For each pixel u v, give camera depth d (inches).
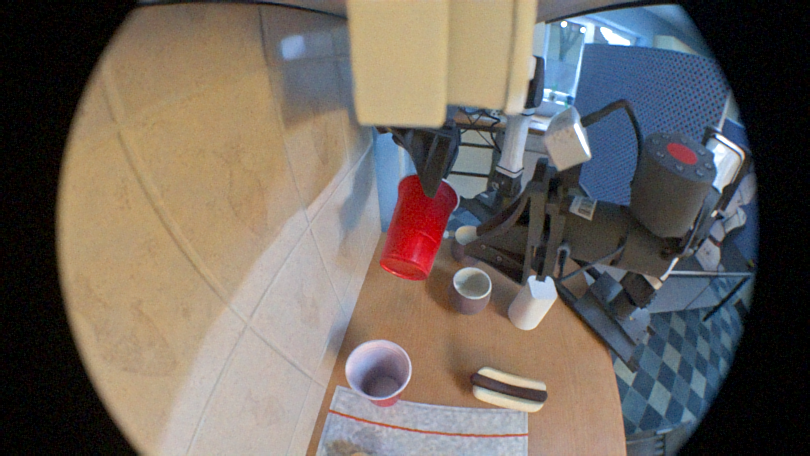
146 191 3.41
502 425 11.96
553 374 14.37
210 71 4.41
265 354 8.23
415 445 11.39
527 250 7.22
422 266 10.46
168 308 4.07
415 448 11.23
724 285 46.22
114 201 2.57
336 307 16.02
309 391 11.87
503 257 8.94
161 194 3.86
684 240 3.91
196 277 5.13
